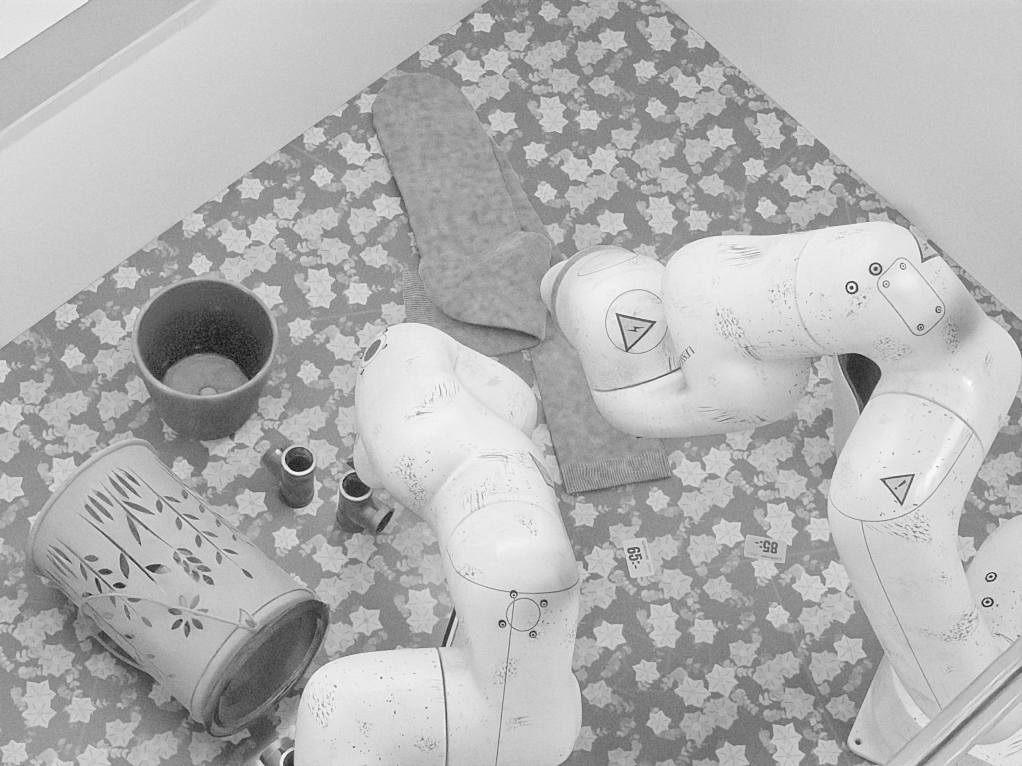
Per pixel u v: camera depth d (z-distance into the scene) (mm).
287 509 2101
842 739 2054
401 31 2272
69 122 1975
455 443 1727
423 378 1759
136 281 2186
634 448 2150
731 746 2043
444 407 1736
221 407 2052
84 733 1997
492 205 2240
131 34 1381
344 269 2211
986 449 1696
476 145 2267
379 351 1824
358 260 2216
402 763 1661
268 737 2010
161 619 1921
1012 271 2219
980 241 2228
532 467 1736
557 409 2160
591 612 2085
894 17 2136
